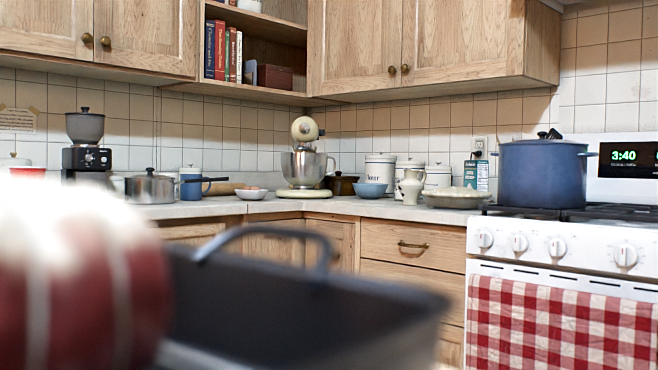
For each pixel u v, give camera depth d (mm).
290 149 2949
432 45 2095
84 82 2147
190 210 1778
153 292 242
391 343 201
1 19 1640
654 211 1542
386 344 197
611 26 1958
